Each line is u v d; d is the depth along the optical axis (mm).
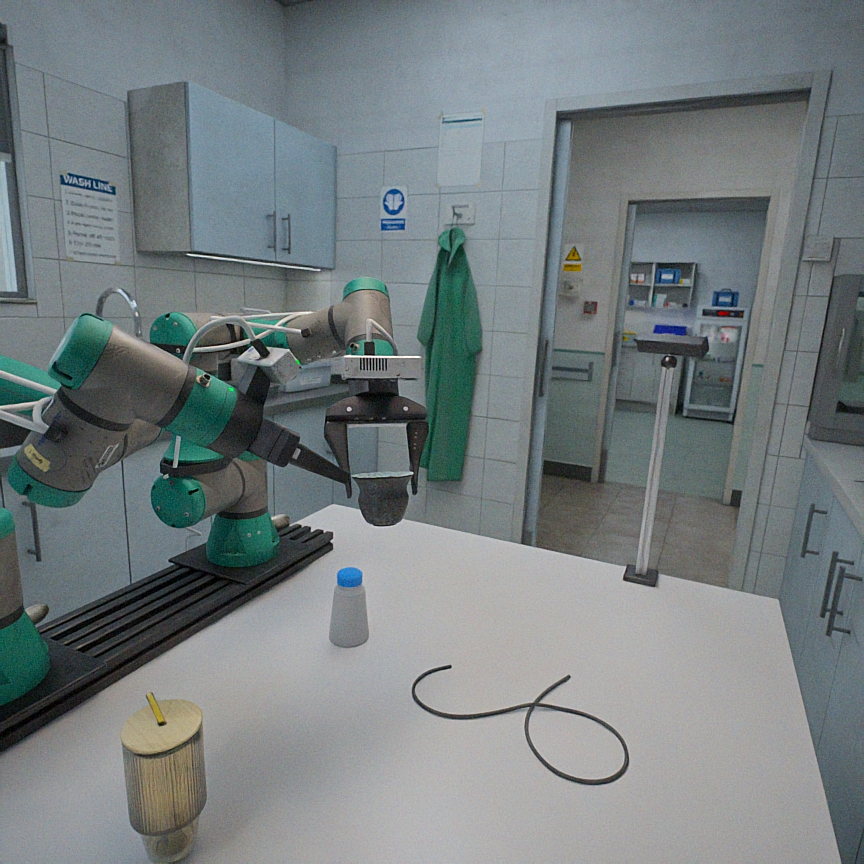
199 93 2094
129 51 2167
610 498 4214
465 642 900
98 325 463
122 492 1721
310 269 3030
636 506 4064
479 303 2656
